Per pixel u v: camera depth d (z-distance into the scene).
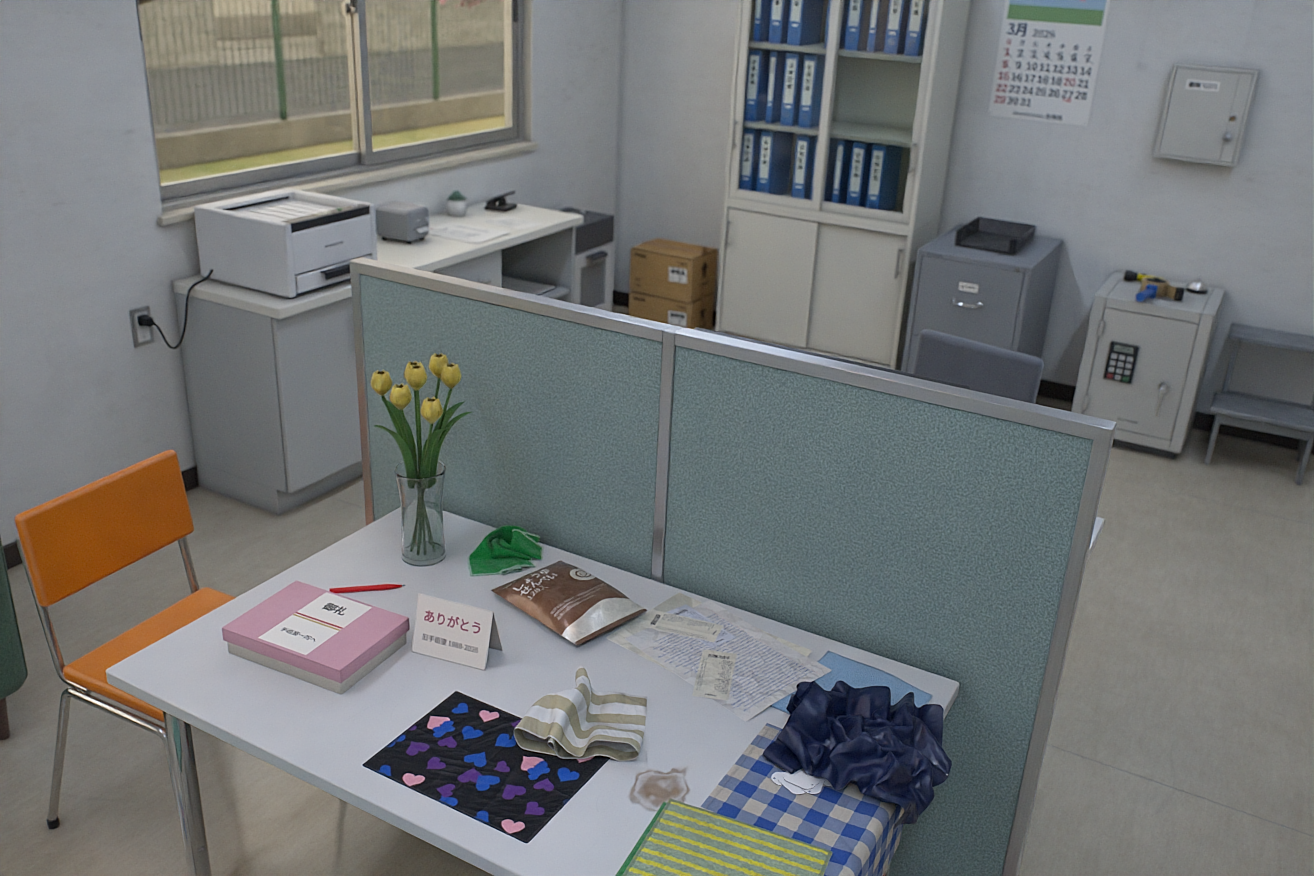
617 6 5.617
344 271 3.733
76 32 3.260
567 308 2.112
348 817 2.563
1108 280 4.767
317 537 3.726
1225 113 4.458
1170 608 3.562
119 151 3.463
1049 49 4.764
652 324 2.047
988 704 1.945
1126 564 3.810
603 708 1.823
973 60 4.929
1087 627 3.438
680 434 2.081
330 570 2.184
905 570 1.941
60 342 3.440
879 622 2.000
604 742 1.740
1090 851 2.572
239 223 3.599
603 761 1.712
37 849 2.433
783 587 2.077
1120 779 2.804
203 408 3.860
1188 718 3.045
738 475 2.047
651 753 1.736
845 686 1.836
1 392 3.314
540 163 5.362
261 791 2.627
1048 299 4.992
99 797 2.585
